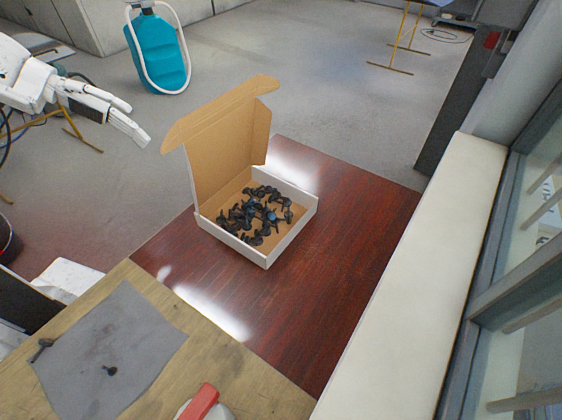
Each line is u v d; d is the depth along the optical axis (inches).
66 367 23.61
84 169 88.42
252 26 169.99
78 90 19.56
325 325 26.10
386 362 16.53
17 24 164.80
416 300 18.95
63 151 93.71
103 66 133.13
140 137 23.78
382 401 15.30
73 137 98.55
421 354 16.83
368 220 34.02
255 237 30.83
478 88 67.69
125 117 22.45
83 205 79.16
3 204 78.88
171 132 21.13
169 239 31.81
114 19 135.70
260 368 23.82
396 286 19.57
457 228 22.85
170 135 21.18
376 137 101.69
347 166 40.15
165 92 115.58
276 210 34.68
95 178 86.00
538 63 24.54
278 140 43.69
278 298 27.67
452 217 23.57
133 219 76.36
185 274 29.13
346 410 15.03
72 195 81.46
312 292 28.12
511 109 27.71
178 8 159.14
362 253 31.07
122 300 27.30
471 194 25.29
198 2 167.49
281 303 27.35
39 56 71.65
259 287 28.36
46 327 25.64
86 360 23.96
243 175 35.95
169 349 24.61
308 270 29.65
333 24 174.77
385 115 110.93
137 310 26.72
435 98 119.94
